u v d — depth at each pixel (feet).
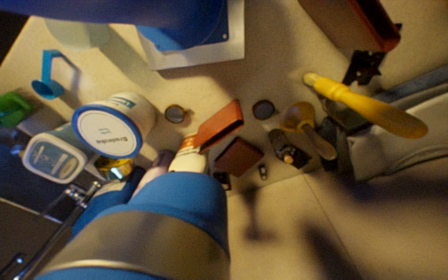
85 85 1.031
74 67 0.962
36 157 1.053
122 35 0.850
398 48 0.848
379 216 1.001
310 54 0.879
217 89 1.022
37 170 1.143
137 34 0.804
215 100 1.071
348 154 1.084
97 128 0.844
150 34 0.601
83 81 1.016
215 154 1.394
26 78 1.016
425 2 0.731
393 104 0.856
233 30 0.778
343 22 0.621
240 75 0.962
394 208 0.990
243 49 0.828
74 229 1.091
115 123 0.820
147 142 1.329
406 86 0.876
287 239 1.187
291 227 1.231
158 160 1.243
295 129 1.044
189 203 0.264
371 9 0.557
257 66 0.927
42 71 0.909
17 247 2.048
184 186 0.305
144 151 1.398
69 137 1.036
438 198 0.920
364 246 0.942
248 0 0.746
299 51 0.872
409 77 0.939
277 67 0.927
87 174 1.642
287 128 1.166
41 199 2.342
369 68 0.877
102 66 0.954
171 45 0.622
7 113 0.951
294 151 1.338
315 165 1.442
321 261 0.998
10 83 1.040
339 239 1.028
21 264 2.022
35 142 0.967
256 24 0.802
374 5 0.534
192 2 0.419
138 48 0.887
